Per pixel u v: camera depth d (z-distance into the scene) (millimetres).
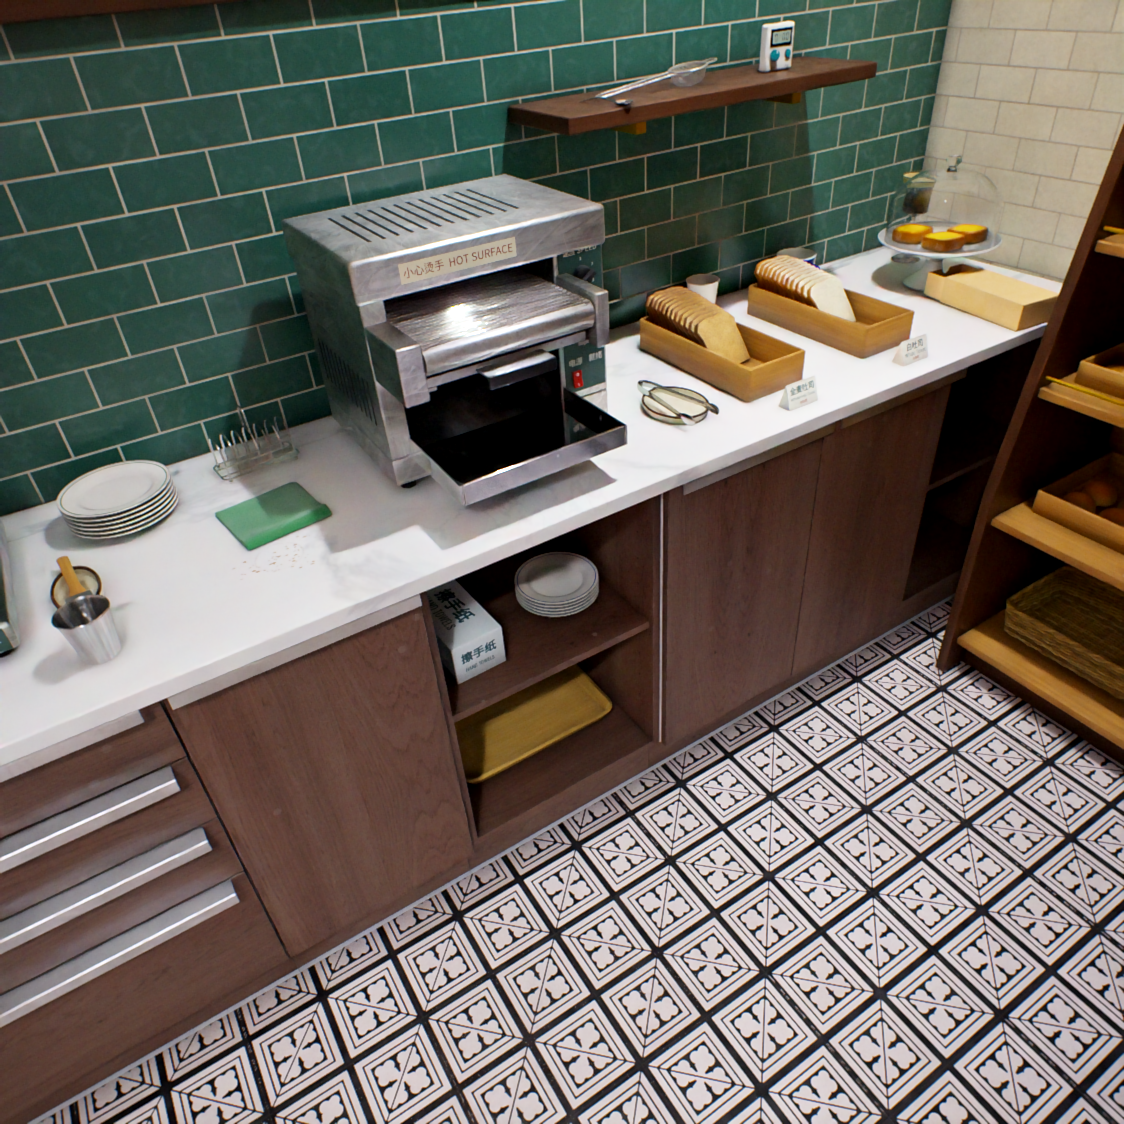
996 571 2140
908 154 2250
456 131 1582
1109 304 1795
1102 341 1857
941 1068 1495
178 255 1432
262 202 1462
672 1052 1545
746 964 1667
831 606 2029
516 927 1762
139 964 1381
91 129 1286
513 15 1537
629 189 1842
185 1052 1602
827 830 1900
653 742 1932
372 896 1621
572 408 1500
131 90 1289
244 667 1173
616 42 1666
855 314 1917
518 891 1828
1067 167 1991
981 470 2395
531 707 2010
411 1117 1487
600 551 1803
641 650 1808
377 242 1282
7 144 1241
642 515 1591
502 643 1627
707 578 1707
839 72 1723
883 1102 1458
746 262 2126
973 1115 1433
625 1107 1478
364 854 1550
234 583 1272
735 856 1863
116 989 1381
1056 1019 1548
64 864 1210
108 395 1479
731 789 2008
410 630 1348
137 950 1319
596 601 1787
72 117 1267
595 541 1806
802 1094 1476
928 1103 1452
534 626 1735
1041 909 1719
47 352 1397
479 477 1275
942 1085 1473
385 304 1368
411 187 1587
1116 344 1899
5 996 1260
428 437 1435
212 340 1528
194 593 1259
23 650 1177
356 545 1333
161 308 1457
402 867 1628
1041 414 1868
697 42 1760
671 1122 1454
